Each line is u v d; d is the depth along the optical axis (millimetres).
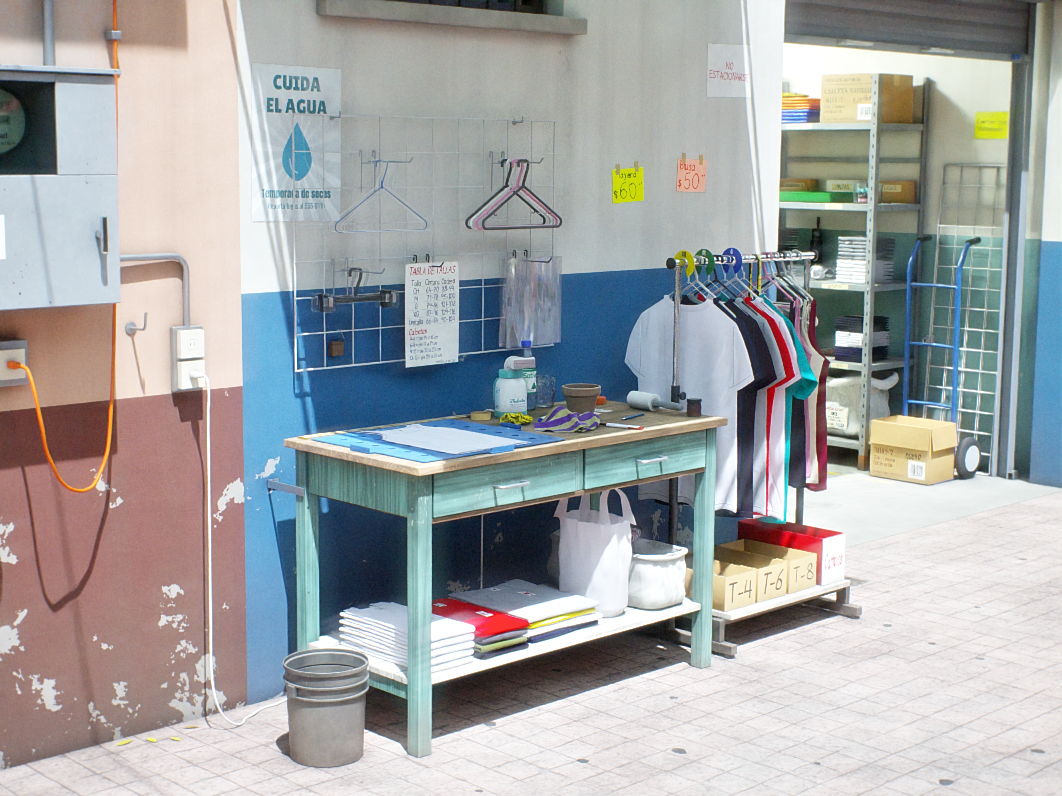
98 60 4166
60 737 4296
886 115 8168
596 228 5467
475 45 5021
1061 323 7812
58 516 4225
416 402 5010
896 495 7690
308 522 4562
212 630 4587
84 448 4255
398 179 4870
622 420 4924
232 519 4594
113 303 4100
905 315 8556
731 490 5180
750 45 5908
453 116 4990
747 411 5225
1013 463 8116
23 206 3892
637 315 5650
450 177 5008
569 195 5364
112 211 4053
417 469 4162
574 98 5333
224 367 4522
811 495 7674
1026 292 8058
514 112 5160
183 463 4465
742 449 5252
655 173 5636
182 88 4341
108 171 4035
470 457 4304
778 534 5643
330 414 4790
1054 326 7839
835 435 8527
